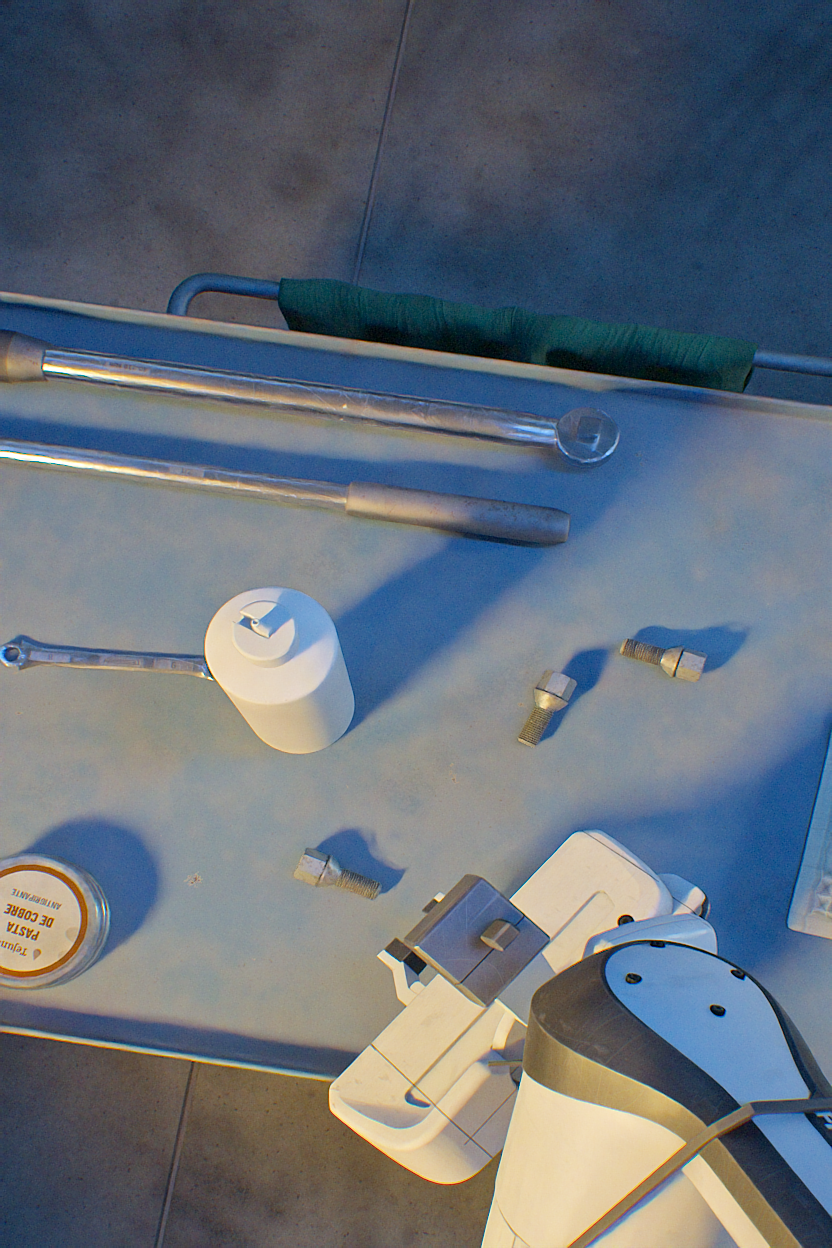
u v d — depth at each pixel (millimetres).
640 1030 553
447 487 958
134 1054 1735
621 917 775
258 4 2021
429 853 910
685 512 955
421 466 961
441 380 973
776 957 897
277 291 1066
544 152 1976
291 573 946
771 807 916
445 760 921
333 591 944
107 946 898
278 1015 889
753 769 921
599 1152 558
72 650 935
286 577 945
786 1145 516
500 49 2008
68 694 930
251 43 2009
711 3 2023
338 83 1997
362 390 944
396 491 934
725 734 925
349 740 924
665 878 797
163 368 945
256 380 943
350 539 951
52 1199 1702
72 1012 890
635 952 592
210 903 903
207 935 899
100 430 966
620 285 1937
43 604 942
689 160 1974
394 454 963
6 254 1944
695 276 1940
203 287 1069
